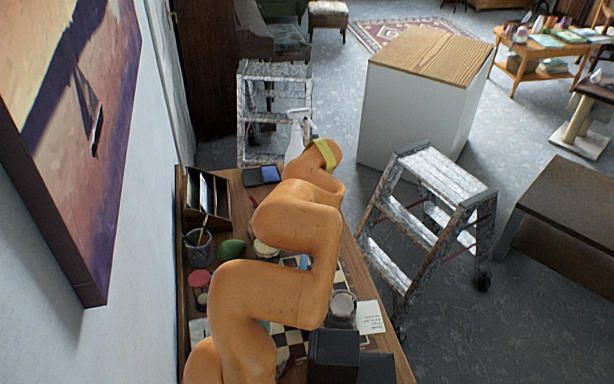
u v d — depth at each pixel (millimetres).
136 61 942
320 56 4458
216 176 1596
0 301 316
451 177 1758
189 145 2715
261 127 3024
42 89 391
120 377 579
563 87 4196
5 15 336
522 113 3743
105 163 572
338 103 3708
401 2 6061
